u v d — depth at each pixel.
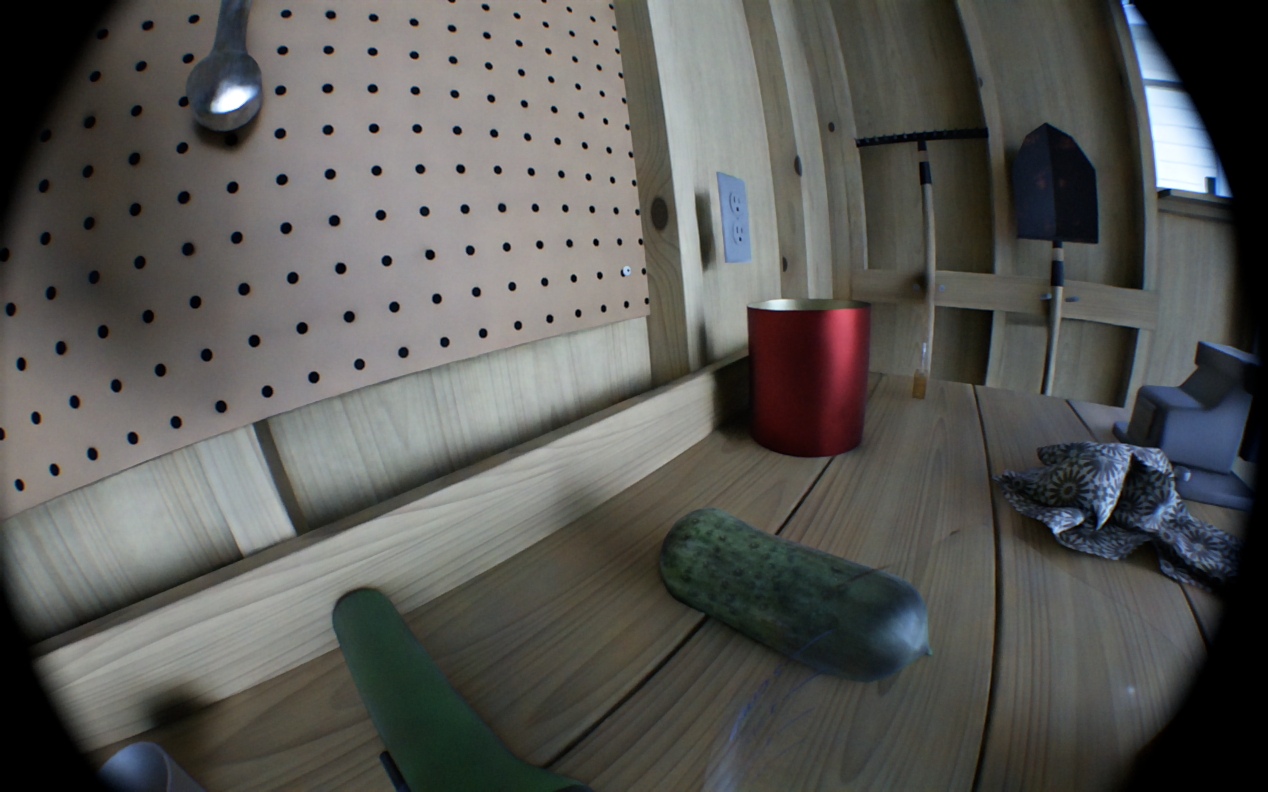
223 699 0.112
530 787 0.074
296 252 0.142
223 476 0.141
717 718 0.129
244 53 0.079
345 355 0.169
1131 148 0.303
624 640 0.178
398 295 0.184
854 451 0.330
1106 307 0.448
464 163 0.195
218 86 0.076
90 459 0.075
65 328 0.062
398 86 0.155
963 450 0.288
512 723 0.133
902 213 0.826
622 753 0.118
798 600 0.138
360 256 0.166
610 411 0.313
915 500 0.241
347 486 0.242
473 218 0.206
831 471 0.305
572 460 0.280
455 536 0.219
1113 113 0.305
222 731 0.094
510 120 0.208
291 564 0.149
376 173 0.161
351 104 0.141
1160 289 0.348
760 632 0.148
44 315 0.052
